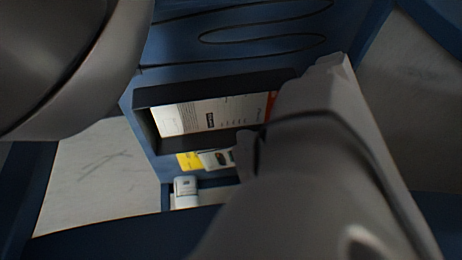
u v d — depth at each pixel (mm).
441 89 439
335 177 95
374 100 584
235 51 541
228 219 81
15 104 126
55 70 130
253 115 726
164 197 1030
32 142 281
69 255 239
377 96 573
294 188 85
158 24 460
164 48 515
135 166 1241
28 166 266
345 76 173
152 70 559
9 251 235
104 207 1152
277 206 79
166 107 656
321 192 83
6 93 123
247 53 549
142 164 1244
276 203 80
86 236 245
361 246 88
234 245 70
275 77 580
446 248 233
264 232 71
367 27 500
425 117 474
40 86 127
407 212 117
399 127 530
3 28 117
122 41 162
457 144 440
